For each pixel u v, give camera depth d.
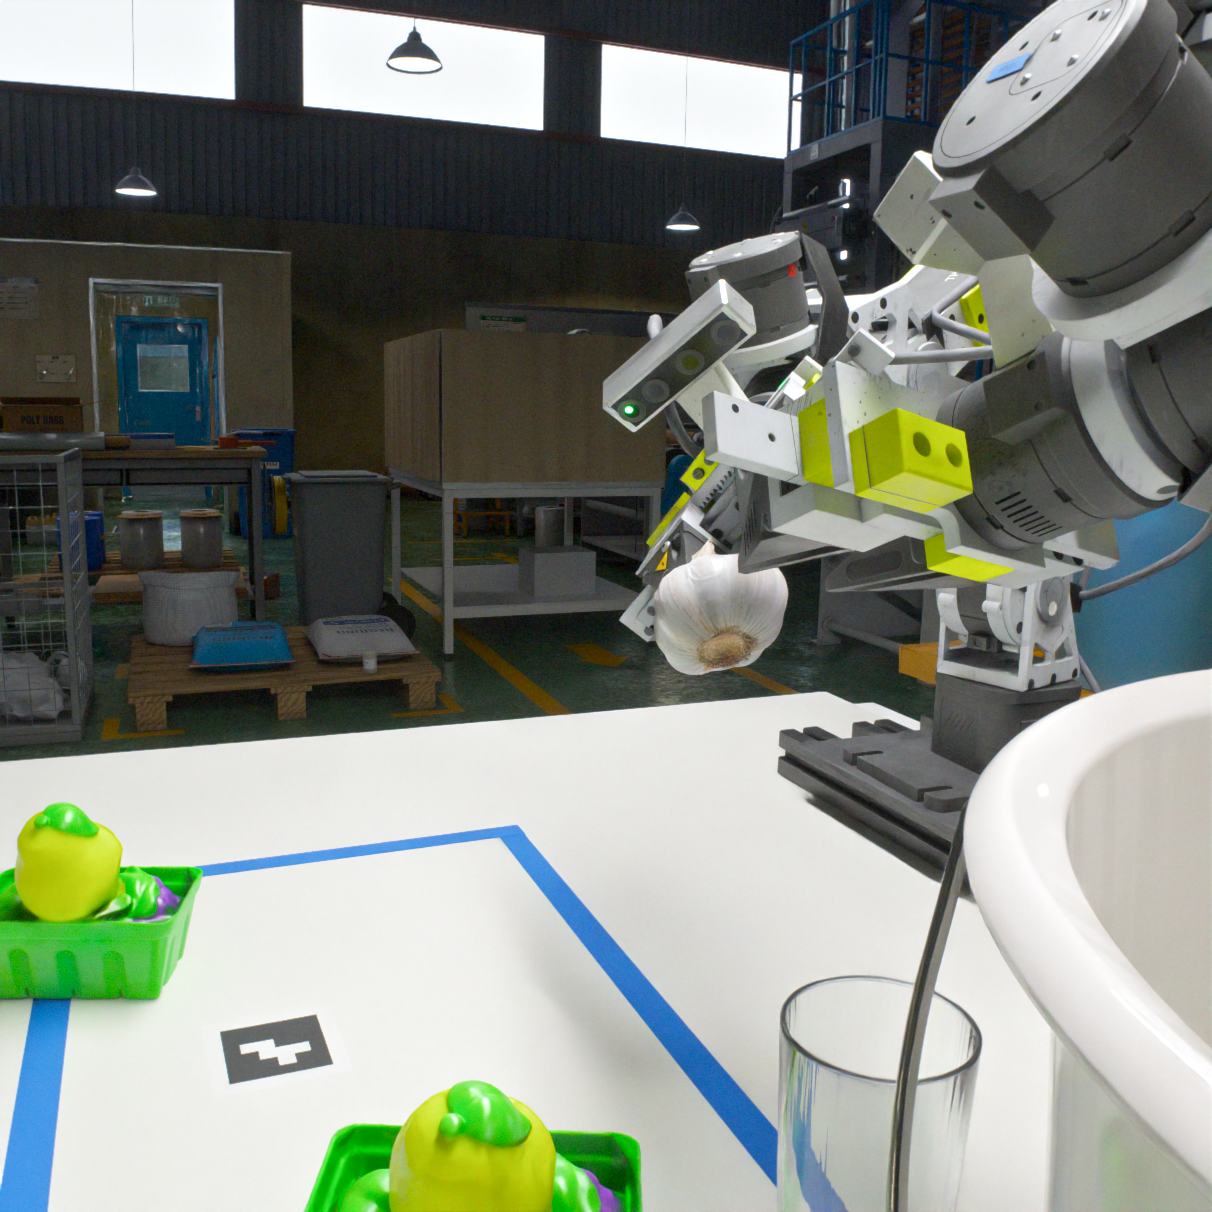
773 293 0.593
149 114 12.373
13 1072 0.508
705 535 0.550
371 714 4.048
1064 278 0.272
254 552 5.335
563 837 0.821
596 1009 0.584
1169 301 0.252
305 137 13.030
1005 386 0.319
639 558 7.203
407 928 0.671
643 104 14.457
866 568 0.437
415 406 5.220
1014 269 0.338
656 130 14.581
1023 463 0.325
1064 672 0.812
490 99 13.733
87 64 12.045
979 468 0.337
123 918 0.573
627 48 14.253
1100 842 0.187
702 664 0.468
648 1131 0.483
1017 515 0.337
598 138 14.224
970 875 0.132
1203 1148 0.079
